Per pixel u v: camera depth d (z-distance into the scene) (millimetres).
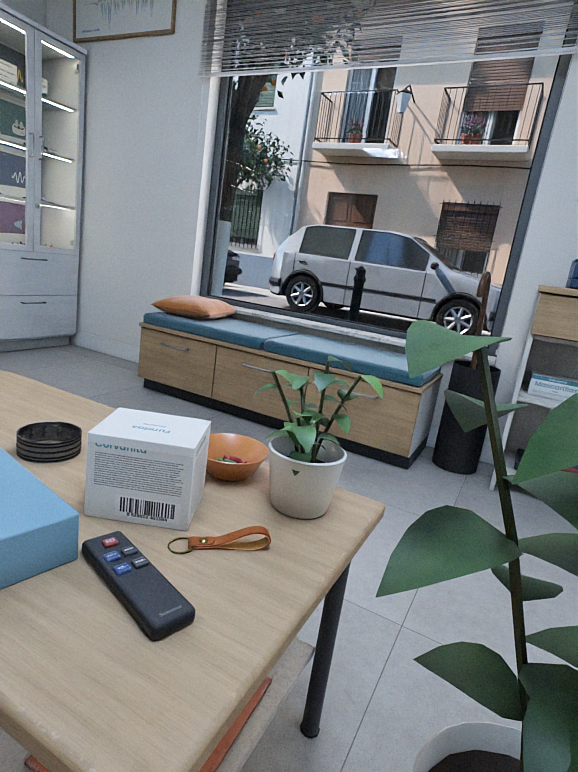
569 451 366
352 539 684
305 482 692
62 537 542
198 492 703
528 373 2193
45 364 3017
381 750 875
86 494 646
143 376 2733
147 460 630
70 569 547
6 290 3035
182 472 631
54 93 3027
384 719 934
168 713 396
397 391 2054
